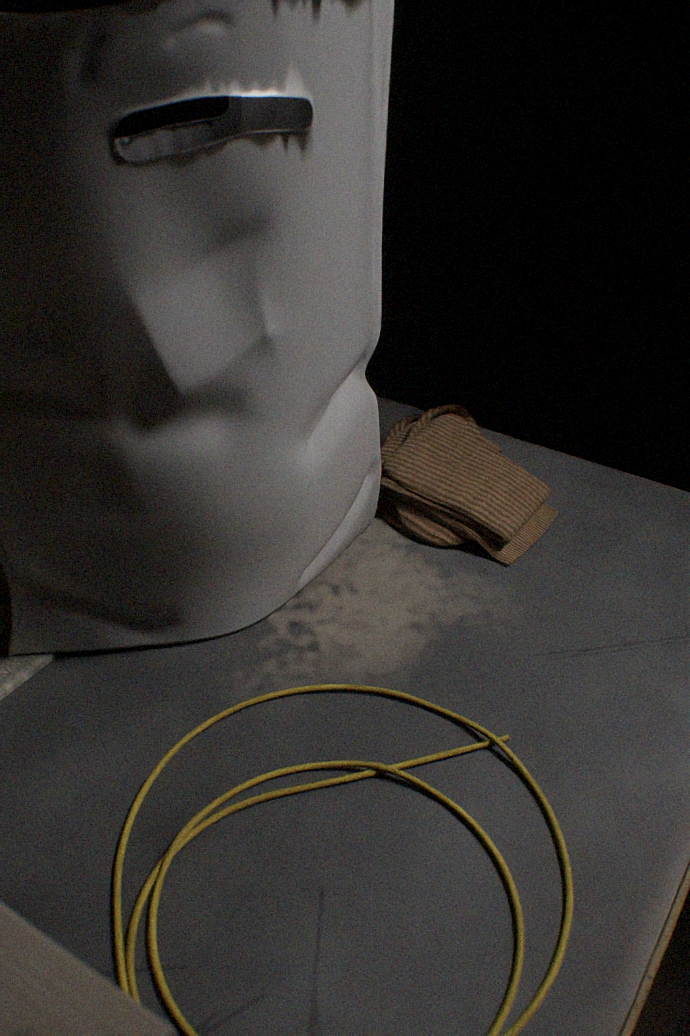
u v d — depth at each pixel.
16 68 0.323
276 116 0.451
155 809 0.443
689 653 0.529
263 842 0.428
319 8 0.353
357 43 0.384
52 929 0.391
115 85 0.331
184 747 0.474
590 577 0.585
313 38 0.358
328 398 0.494
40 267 0.373
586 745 0.475
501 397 2.303
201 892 0.407
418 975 0.375
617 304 2.201
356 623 0.551
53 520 0.460
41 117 0.334
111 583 0.494
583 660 0.525
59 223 0.361
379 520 0.633
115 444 0.432
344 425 0.523
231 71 0.343
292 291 0.426
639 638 0.539
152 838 0.430
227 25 0.332
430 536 0.609
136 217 0.367
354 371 0.532
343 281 0.455
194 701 0.500
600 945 0.385
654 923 0.393
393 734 0.482
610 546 0.611
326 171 0.403
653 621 0.551
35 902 0.401
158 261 0.382
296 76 0.362
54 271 0.374
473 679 0.513
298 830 0.434
